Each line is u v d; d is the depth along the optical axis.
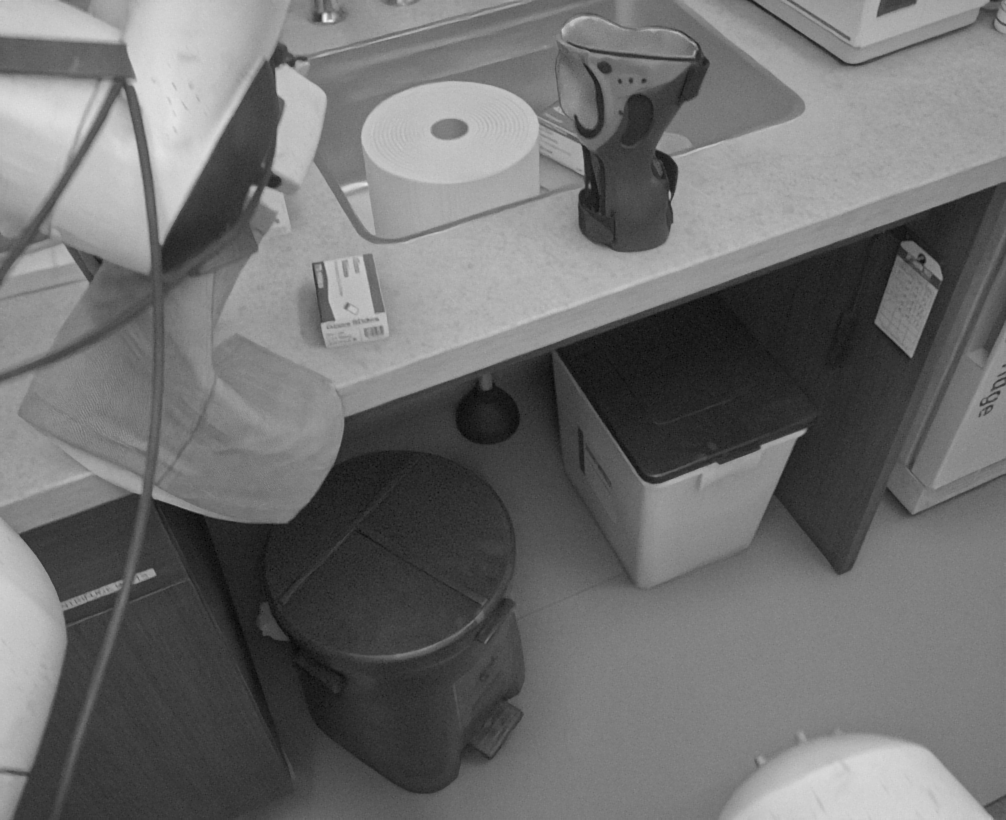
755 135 1.070
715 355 1.558
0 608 0.352
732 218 0.981
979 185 1.051
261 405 0.839
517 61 1.333
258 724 1.238
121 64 0.410
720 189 1.012
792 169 1.029
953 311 1.268
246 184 0.452
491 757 1.486
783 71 1.150
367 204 1.329
